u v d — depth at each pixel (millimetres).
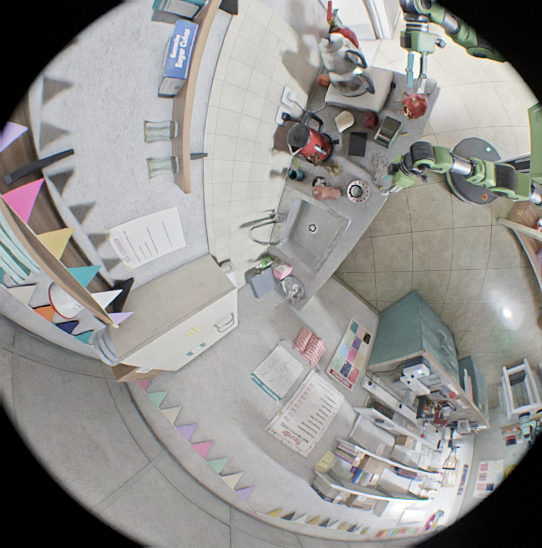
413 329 793
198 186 434
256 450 428
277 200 858
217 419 529
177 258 568
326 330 1218
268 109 354
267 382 797
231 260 918
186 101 128
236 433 492
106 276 296
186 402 541
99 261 252
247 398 685
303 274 1038
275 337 1061
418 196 786
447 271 795
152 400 444
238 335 992
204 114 247
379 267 1358
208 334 708
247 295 1272
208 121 271
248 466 328
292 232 1093
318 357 949
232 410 601
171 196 376
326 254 822
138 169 228
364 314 1478
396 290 1295
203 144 329
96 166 117
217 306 586
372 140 371
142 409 369
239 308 1158
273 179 696
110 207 217
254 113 340
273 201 836
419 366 510
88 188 127
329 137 465
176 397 537
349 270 1655
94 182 135
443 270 827
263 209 820
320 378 883
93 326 278
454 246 679
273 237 1066
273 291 1387
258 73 200
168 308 451
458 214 560
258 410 642
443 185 570
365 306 1579
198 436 404
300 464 373
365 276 1528
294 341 1024
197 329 566
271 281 1275
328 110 393
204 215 547
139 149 191
